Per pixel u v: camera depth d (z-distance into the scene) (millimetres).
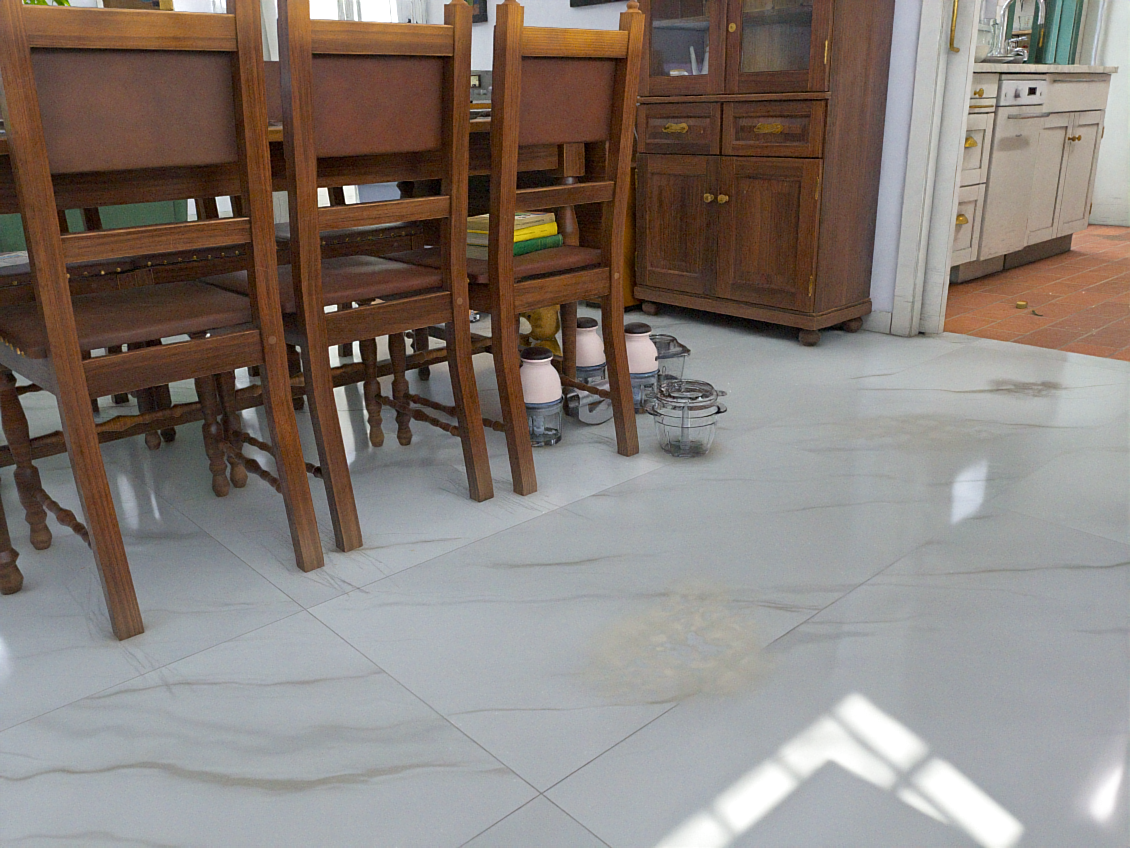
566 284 1978
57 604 1568
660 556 1684
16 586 1605
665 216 3365
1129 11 5347
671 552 1697
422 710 1270
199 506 1945
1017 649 1376
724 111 3066
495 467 2116
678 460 2131
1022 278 4124
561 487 1997
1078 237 5243
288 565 1684
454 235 1786
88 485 1407
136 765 1176
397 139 1666
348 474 1718
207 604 1557
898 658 1361
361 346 2175
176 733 1235
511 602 1540
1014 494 1908
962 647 1384
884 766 1143
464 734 1219
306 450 2250
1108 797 1084
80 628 1493
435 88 1682
